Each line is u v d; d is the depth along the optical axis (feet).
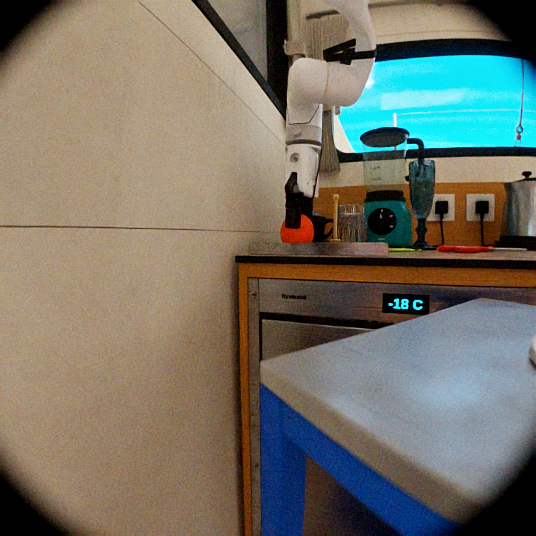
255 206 2.230
